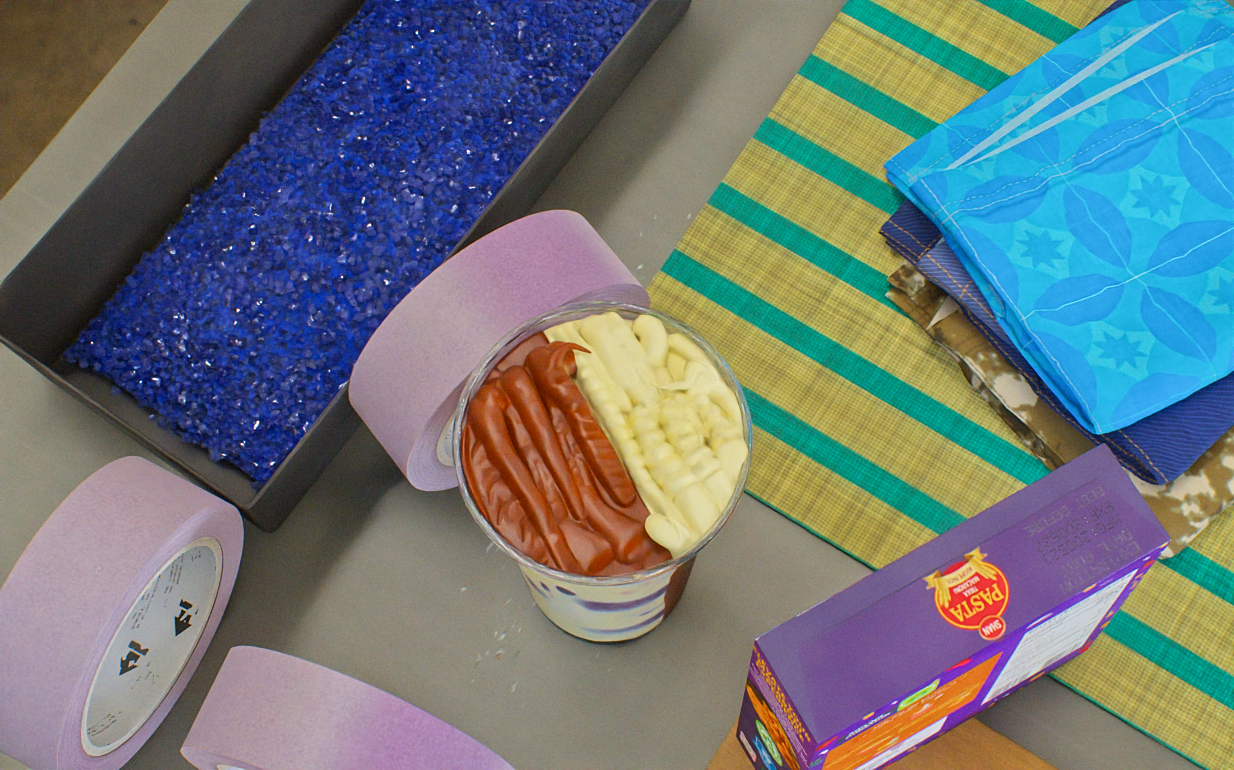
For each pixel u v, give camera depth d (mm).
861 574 778
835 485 790
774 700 648
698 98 856
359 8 867
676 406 656
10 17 1685
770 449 795
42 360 799
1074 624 688
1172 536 770
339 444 788
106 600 662
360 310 807
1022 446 796
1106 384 764
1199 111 821
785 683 626
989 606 635
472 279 704
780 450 795
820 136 847
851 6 870
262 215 822
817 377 807
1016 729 756
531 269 708
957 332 801
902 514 786
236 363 798
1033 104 835
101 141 848
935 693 656
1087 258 796
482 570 779
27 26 1682
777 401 803
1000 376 795
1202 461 781
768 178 840
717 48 865
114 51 1673
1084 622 696
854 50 862
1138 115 821
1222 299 783
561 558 642
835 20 868
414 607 773
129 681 745
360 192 826
